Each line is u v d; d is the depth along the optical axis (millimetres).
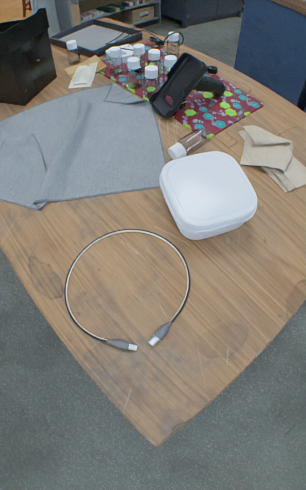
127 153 615
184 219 466
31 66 651
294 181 580
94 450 1047
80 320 464
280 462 990
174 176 501
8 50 534
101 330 457
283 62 1524
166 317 467
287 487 917
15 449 1018
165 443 1069
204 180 495
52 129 659
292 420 1084
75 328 458
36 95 736
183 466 1015
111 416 1124
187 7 2417
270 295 479
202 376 424
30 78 674
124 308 473
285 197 568
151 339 440
